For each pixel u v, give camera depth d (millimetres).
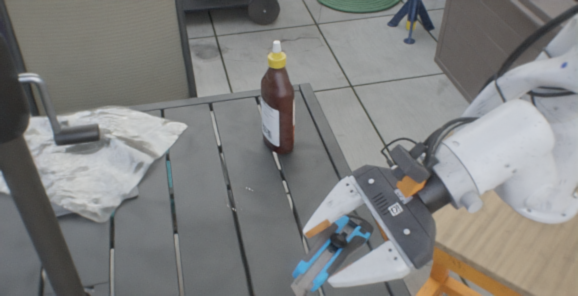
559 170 921
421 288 1574
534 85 692
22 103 615
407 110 2430
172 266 916
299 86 1308
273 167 1094
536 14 1913
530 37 593
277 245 947
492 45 2224
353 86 2575
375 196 670
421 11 2890
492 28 2207
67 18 1485
